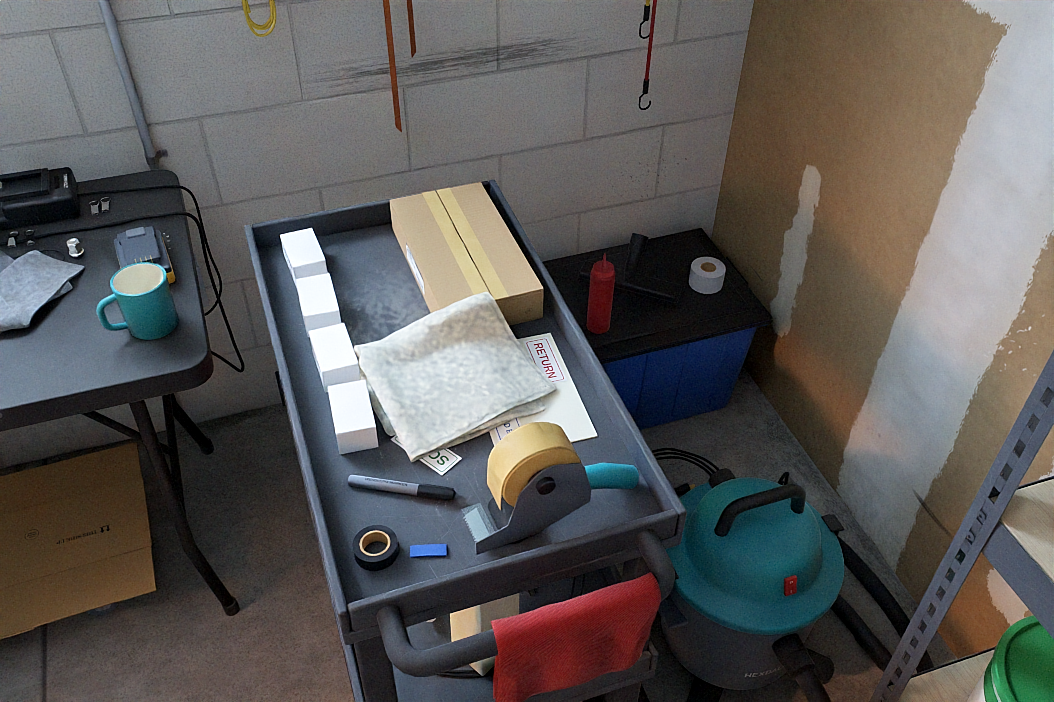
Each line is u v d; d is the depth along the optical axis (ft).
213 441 7.820
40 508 6.792
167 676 6.383
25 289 5.333
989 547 3.597
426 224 5.203
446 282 4.859
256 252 5.092
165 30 5.842
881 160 6.120
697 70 7.323
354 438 4.260
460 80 6.709
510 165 7.316
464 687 4.703
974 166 5.385
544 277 4.981
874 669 6.482
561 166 7.483
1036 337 5.238
